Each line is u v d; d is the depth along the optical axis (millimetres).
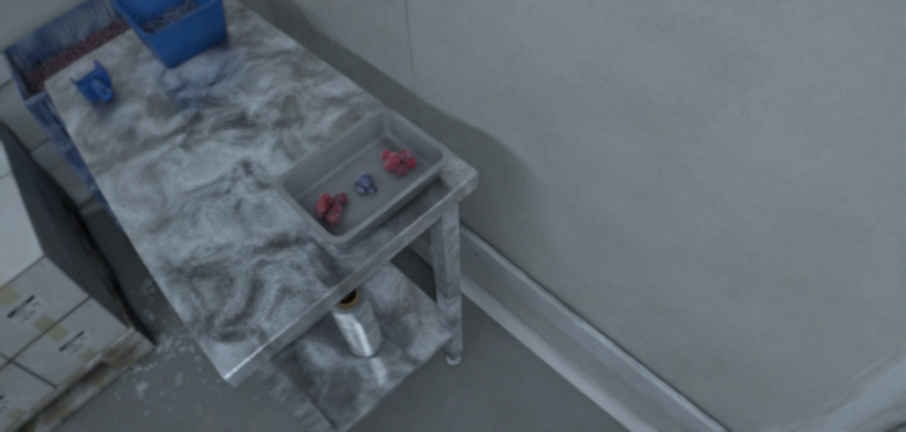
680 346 1071
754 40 579
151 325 1614
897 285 602
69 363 1323
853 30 481
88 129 965
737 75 625
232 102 998
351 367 1298
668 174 818
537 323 1529
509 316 1631
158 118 977
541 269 1314
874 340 677
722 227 795
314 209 837
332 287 757
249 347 699
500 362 1560
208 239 806
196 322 719
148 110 992
